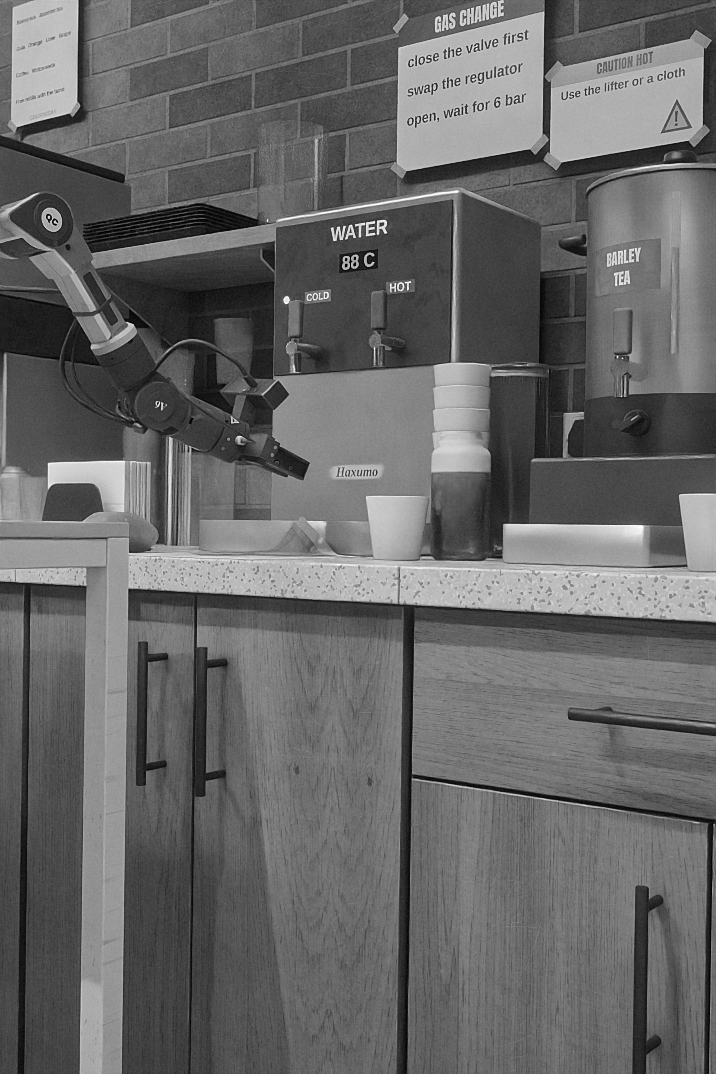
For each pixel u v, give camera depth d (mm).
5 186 2276
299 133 2378
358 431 1901
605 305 1592
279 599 1436
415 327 1838
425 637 1322
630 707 1189
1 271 2272
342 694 1384
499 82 2102
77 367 2417
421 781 1324
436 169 2202
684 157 1622
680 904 1160
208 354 2509
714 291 1530
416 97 2197
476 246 1840
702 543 1250
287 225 1982
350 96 2310
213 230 2190
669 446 1535
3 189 2272
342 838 1383
